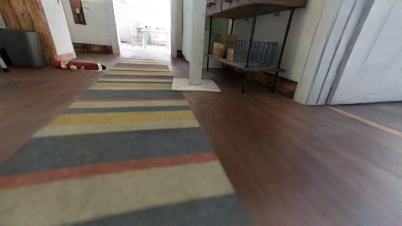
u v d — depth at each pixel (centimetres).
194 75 158.9
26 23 187.9
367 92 141.3
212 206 48.3
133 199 48.8
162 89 146.5
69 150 66.6
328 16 116.5
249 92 157.6
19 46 173.7
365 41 121.0
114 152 66.7
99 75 175.9
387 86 145.1
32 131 77.6
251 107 122.4
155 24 692.2
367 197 56.9
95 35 320.5
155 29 524.8
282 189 56.1
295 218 47.6
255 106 124.8
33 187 51.6
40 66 189.6
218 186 54.7
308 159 71.7
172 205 47.8
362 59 128.0
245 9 154.7
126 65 236.5
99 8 308.4
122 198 48.9
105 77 169.2
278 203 51.3
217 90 151.0
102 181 54.0
